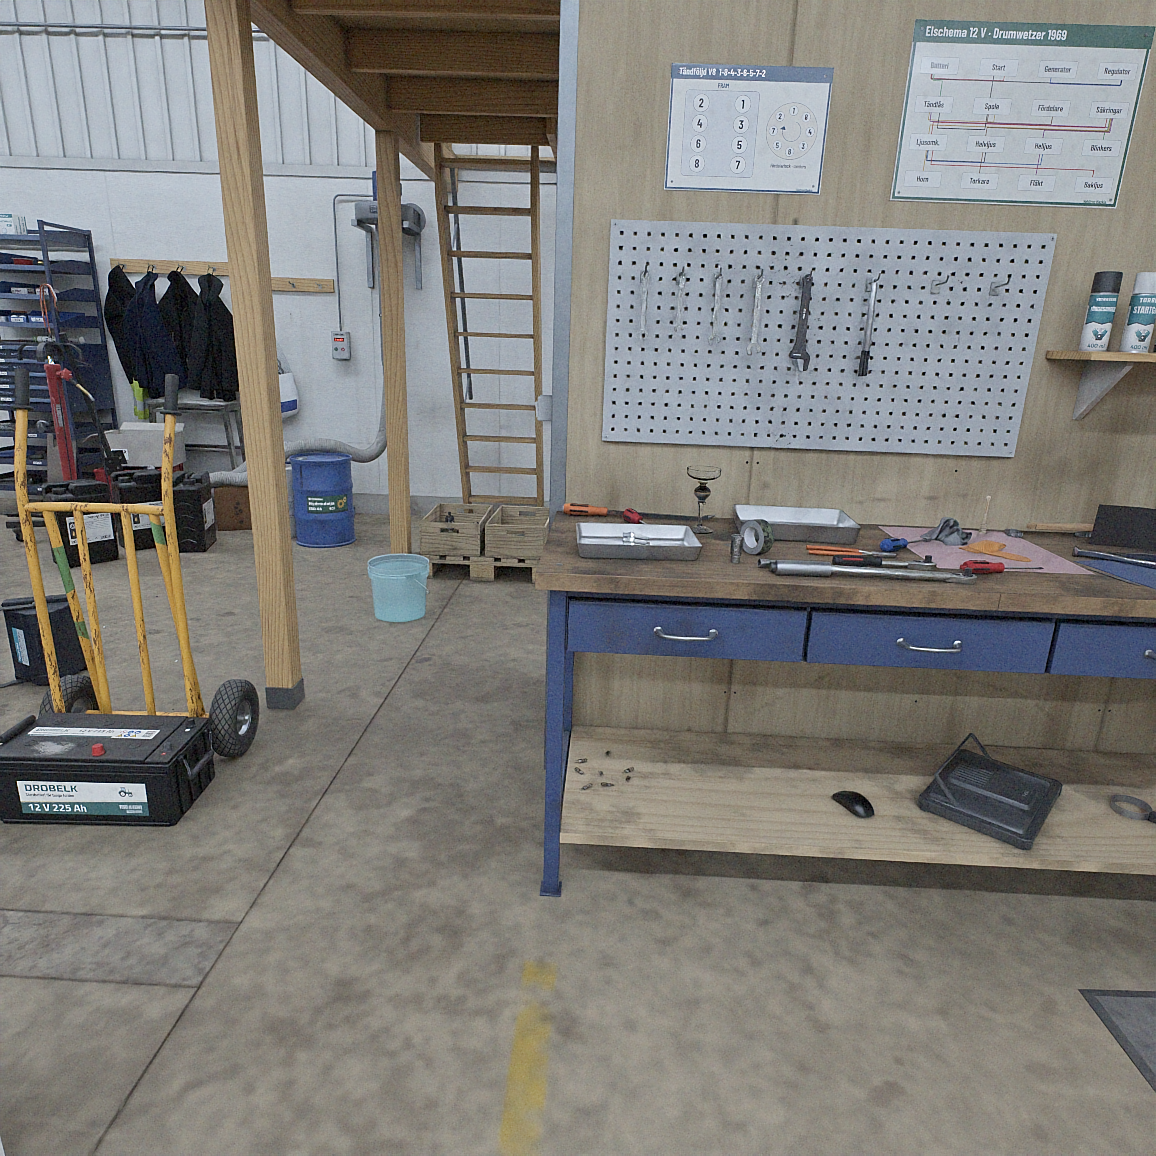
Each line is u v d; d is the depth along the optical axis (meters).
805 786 2.222
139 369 5.768
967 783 2.163
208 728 2.397
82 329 5.905
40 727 2.326
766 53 1.990
